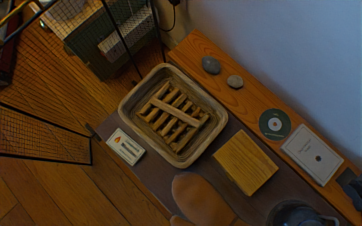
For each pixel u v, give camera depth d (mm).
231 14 730
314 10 496
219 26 832
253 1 616
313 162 799
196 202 721
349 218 767
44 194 1194
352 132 695
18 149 1259
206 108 837
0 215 1175
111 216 1154
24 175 1223
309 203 748
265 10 608
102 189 1188
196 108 820
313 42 564
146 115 826
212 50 945
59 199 1184
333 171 788
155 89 861
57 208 1174
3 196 1199
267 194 763
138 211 1154
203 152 807
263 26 660
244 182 719
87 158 1231
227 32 823
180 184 743
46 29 973
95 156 1231
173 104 810
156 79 861
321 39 539
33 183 1210
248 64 874
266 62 778
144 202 1164
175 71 811
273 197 759
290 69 709
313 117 802
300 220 632
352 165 810
